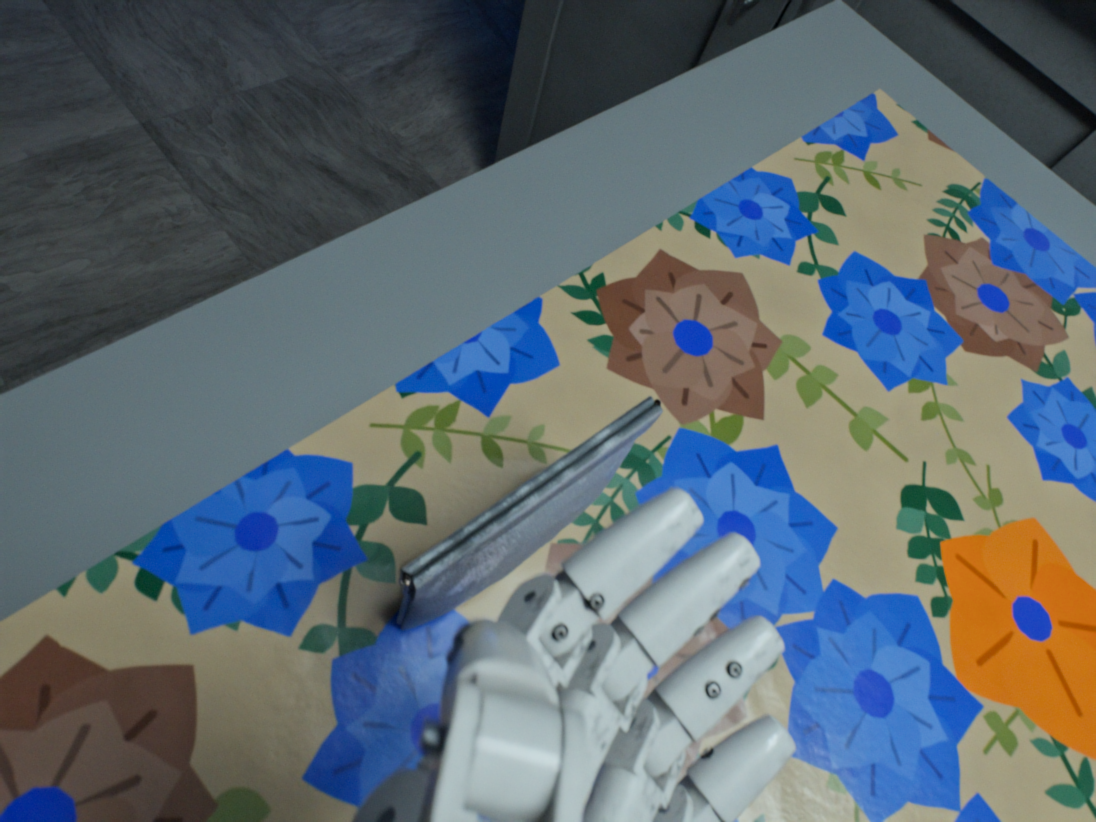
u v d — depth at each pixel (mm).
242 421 297
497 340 342
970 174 487
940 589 333
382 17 1644
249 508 281
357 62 1559
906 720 300
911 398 383
